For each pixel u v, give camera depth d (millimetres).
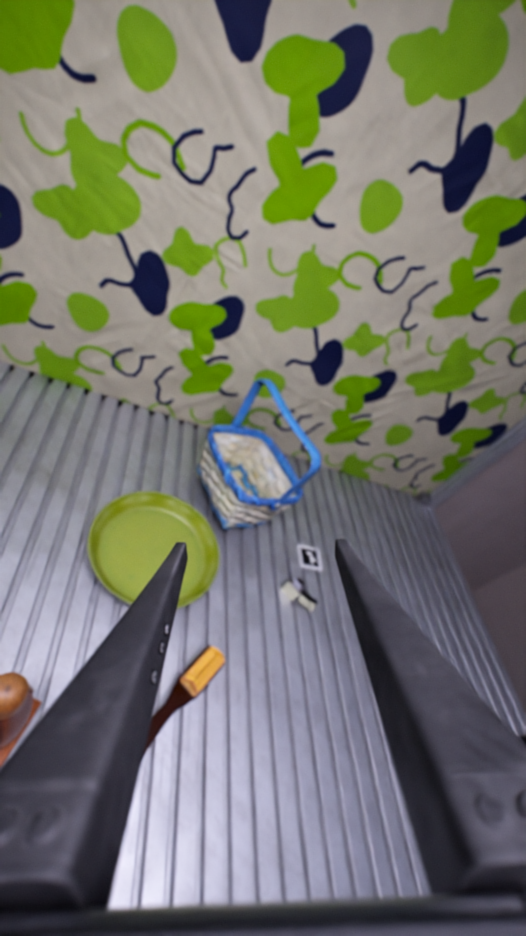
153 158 550
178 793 468
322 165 570
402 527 1036
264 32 472
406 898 60
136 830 430
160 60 482
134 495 670
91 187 568
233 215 607
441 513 1331
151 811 445
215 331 742
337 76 504
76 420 764
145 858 420
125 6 449
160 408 862
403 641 98
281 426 927
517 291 731
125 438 777
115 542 623
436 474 1099
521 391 905
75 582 564
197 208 597
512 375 870
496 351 822
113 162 550
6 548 548
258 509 695
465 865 59
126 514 663
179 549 144
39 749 73
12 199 572
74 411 760
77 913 58
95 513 645
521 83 522
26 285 658
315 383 846
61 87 493
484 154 575
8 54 469
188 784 477
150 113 516
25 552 568
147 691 95
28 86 490
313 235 636
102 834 67
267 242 638
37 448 671
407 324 762
